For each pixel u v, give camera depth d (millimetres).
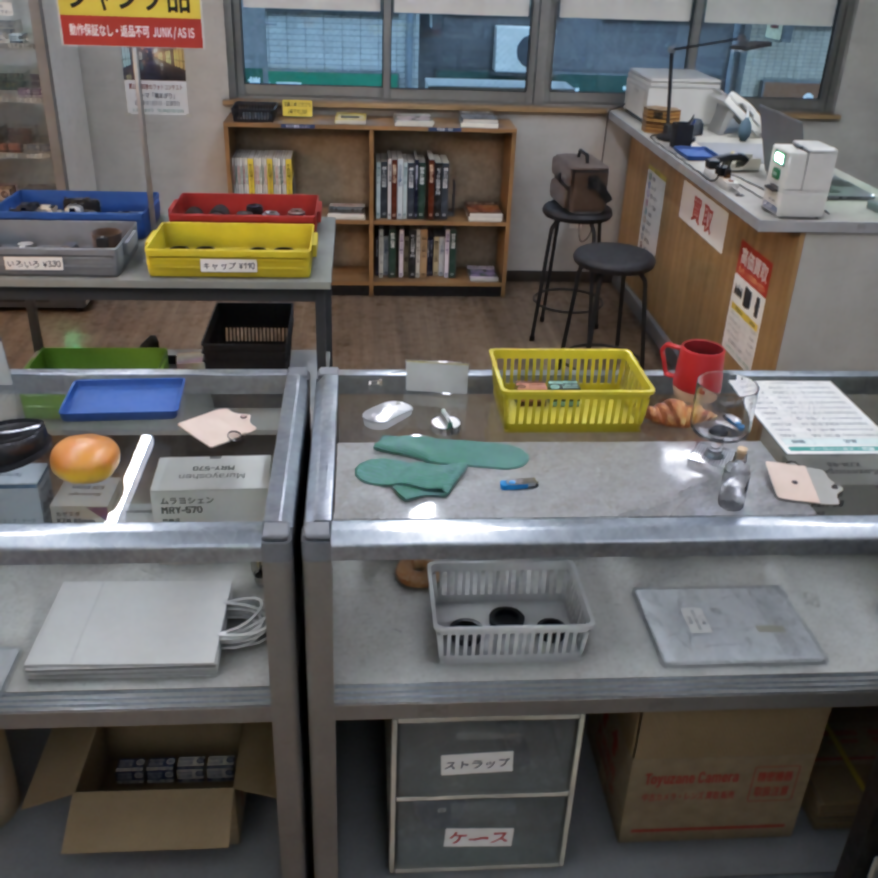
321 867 1679
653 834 1896
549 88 4836
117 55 4549
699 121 4231
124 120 4691
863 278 3105
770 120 3376
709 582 1821
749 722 1763
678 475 1541
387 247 4921
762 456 1608
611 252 3643
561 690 1552
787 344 3199
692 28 4741
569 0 4658
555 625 1559
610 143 4912
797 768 1835
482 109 4758
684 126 3909
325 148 4813
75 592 1674
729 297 3598
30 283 2862
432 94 4784
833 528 1422
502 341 4447
